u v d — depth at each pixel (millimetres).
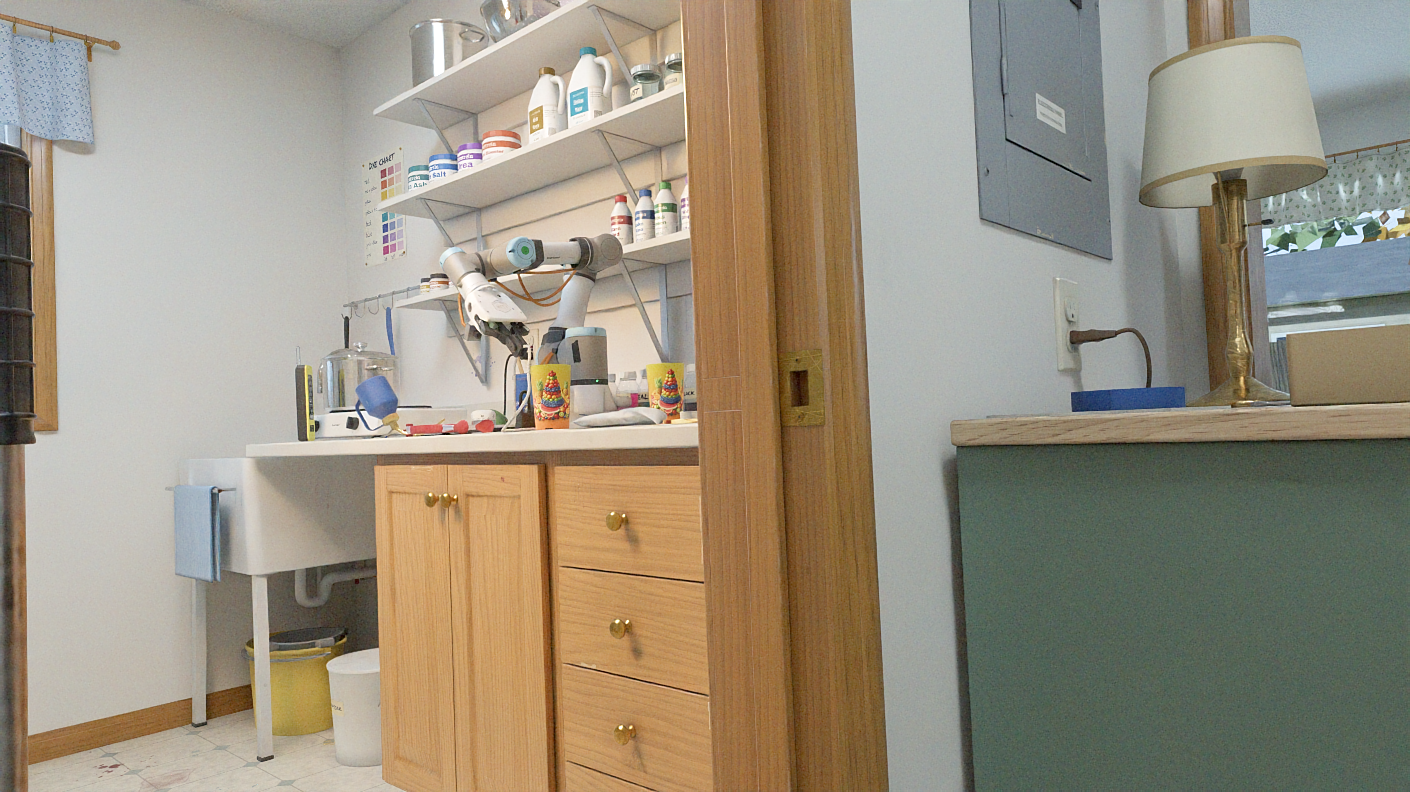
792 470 701
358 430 2361
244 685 3108
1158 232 1423
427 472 1962
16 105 2652
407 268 3164
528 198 2661
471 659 1857
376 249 3308
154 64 3013
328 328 3397
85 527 2798
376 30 3304
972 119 946
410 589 2012
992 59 982
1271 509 675
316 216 3388
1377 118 4690
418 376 3116
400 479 2039
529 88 2646
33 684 2684
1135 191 1347
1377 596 633
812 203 688
